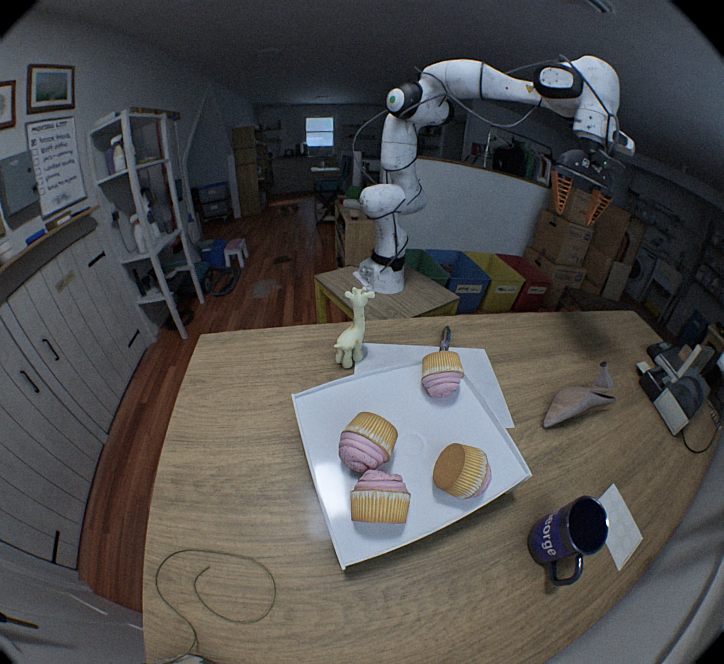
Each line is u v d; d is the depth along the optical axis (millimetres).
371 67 2187
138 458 972
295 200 5017
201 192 4091
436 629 183
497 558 247
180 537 252
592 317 711
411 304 916
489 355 549
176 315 1523
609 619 107
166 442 361
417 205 791
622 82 572
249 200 3972
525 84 327
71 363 815
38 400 565
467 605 203
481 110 3015
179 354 1542
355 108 5002
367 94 3764
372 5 781
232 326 1775
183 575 211
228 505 302
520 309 2033
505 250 2216
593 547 170
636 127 1082
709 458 221
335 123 5226
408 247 2102
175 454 348
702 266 1375
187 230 2192
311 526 293
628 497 259
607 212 1654
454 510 249
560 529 202
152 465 963
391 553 268
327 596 222
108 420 1052
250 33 1052
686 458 261
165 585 192
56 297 709
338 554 210
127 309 1337
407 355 543
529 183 1755
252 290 2149
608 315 737
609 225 1678
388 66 2104
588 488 297
